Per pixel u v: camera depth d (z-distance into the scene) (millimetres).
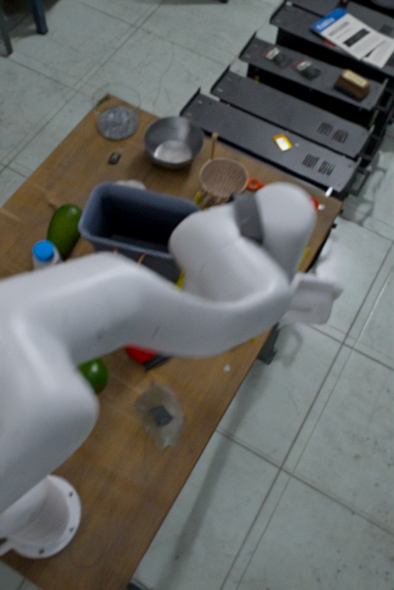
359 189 1726
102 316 456
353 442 1864
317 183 1746
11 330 403
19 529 689
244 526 1736
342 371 1978
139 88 2569
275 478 1804
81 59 2642
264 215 588
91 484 972
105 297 460
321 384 1952
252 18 2813
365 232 2247
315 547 1715
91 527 941
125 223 1160
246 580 1668
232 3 2860
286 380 1955
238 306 512
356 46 2005
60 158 1295
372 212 2293
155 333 499
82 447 1000
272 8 2852
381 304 2102
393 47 2019
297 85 1946
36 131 2433
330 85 1935
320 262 2177
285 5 2120
